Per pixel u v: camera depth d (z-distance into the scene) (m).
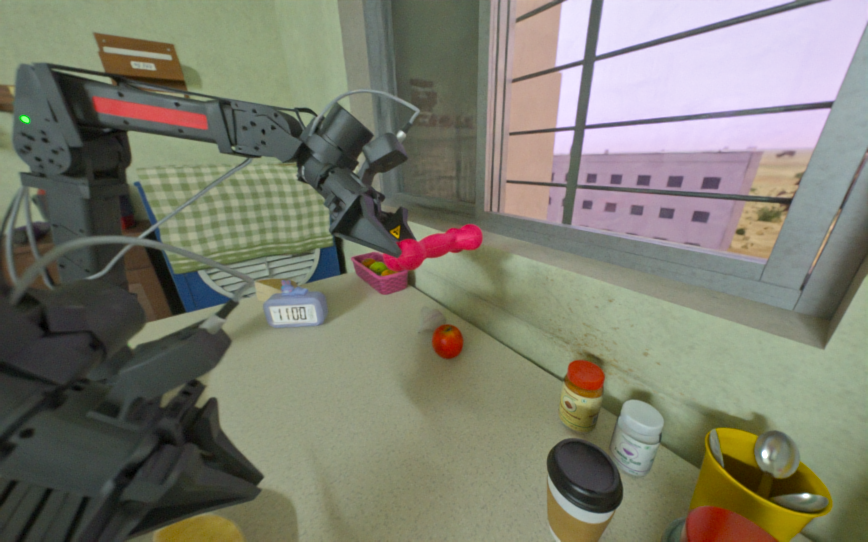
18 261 0.985
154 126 0.357
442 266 0.781
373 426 0.440
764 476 0.280
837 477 0.290
